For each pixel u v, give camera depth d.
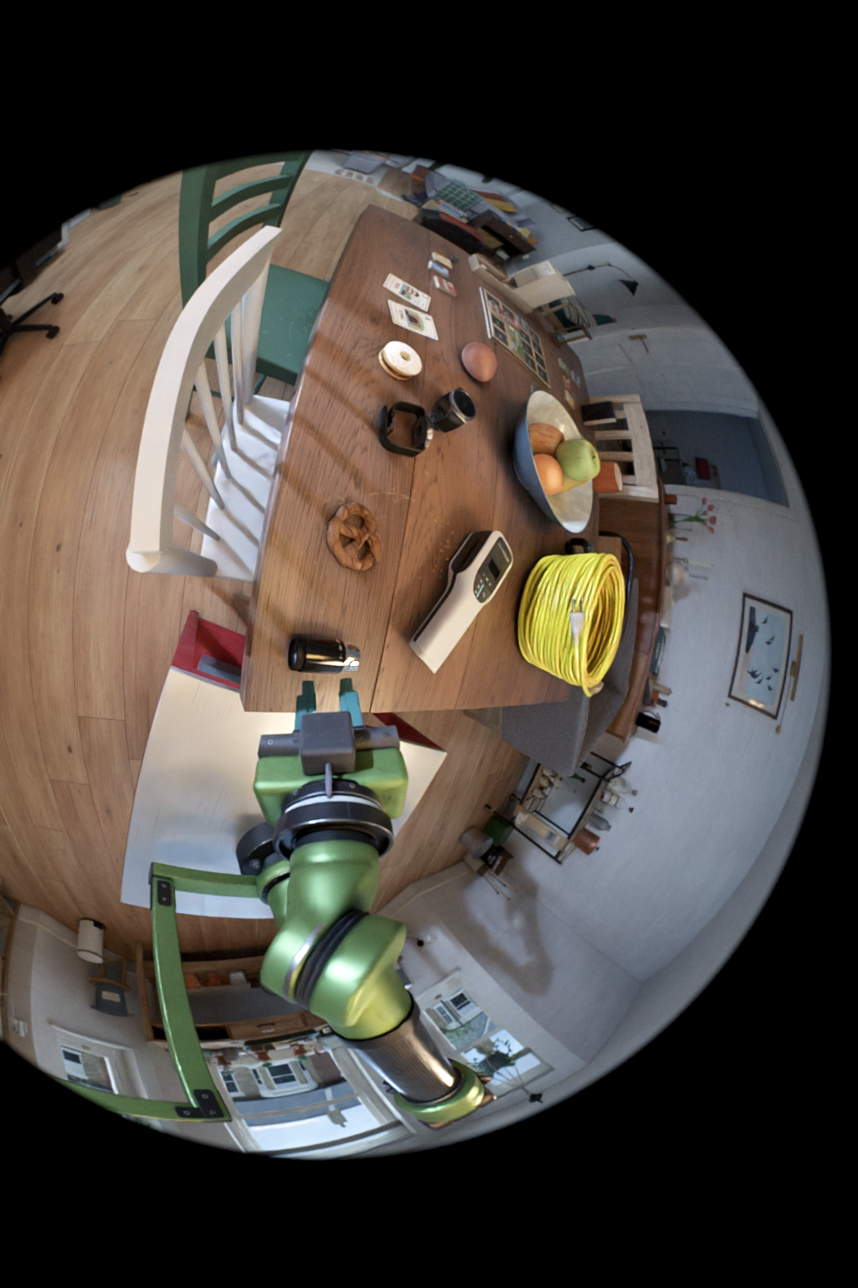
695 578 0.935
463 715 1.619
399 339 0.285
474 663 0.478
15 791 0.793
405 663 0.420
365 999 0.072
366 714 1.348
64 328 0.386
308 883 0.119
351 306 0.246
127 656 0.918
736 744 0.562
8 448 0.511
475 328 0.314
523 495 0.440
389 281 0.238
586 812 1.327
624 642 1.012
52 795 0.878
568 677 0.424
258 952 1.637
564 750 0.968
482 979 1.074
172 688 0.368
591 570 0.350
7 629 0.699
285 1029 0.843
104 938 1.109
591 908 1.204
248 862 0.431
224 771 0.425
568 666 0.401
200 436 0.816
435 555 0.395
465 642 0.457
